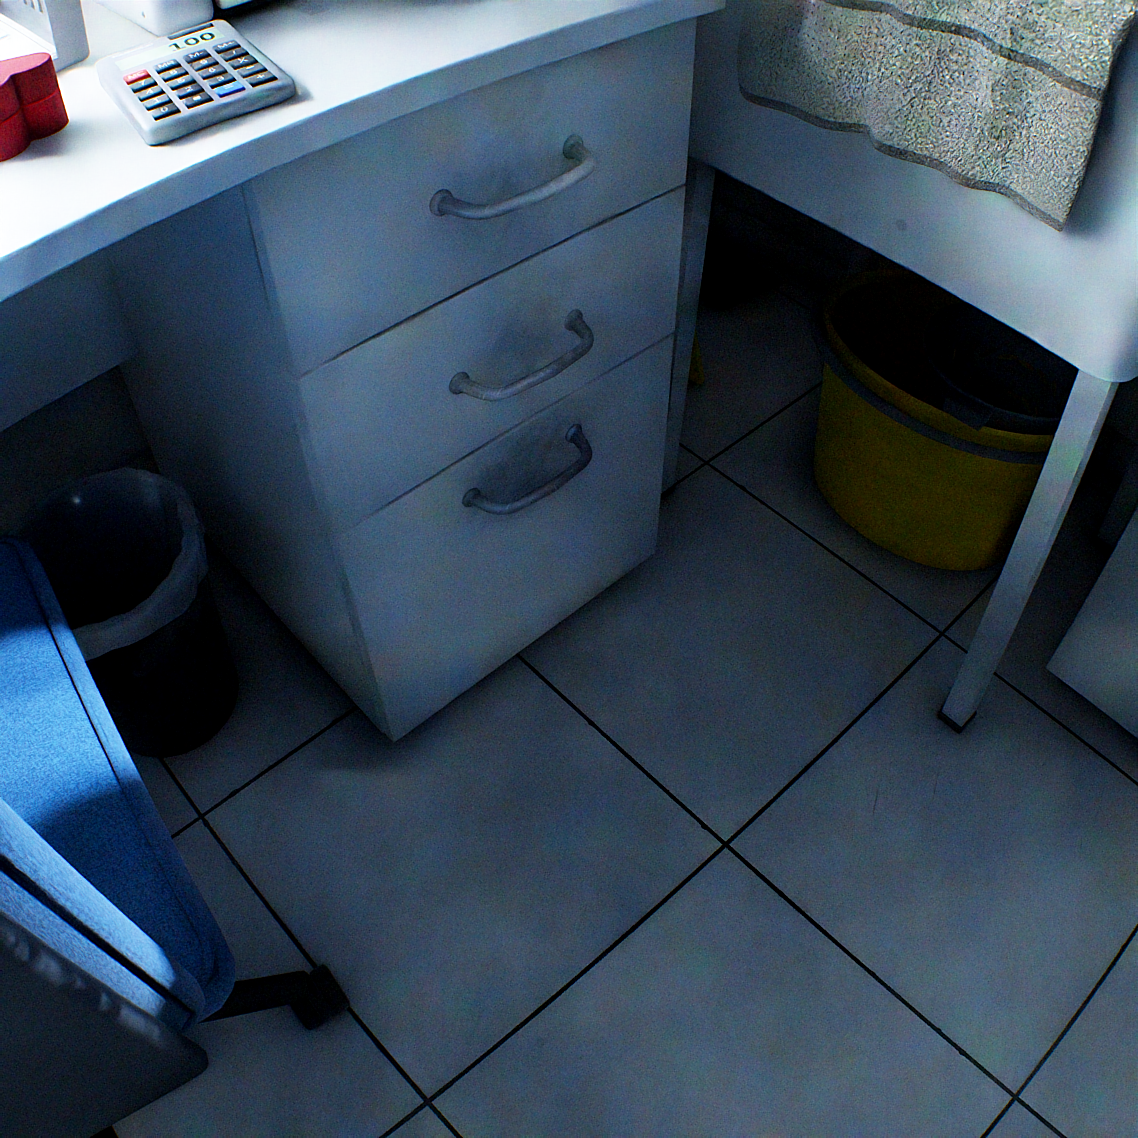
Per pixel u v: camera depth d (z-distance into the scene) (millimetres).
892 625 1251
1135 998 931
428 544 943
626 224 868
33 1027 318
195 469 1147
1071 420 811
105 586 1121
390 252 705
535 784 1113
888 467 1227
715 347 1599
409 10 686
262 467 908
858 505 1316
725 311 1661
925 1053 913
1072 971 957
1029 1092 878
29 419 1188
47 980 303
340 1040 927
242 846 1059
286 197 615
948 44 659
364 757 1133
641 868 1049
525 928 1007
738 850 1061
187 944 540
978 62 650
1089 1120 853
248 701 1178
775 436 1468
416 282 740
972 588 1288
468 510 956
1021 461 1094
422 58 623
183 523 992
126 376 1195
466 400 861
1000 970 964
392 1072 908
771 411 1502
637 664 1215
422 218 706
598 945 995
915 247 822
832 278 1664
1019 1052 906
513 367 879
